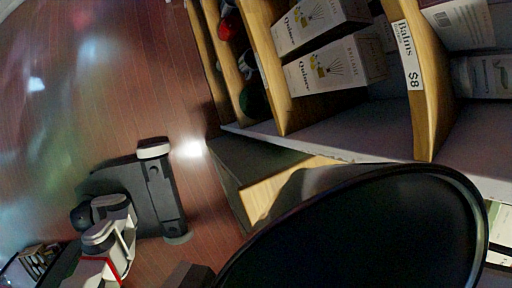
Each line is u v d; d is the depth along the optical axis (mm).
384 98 471
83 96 904
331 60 280
